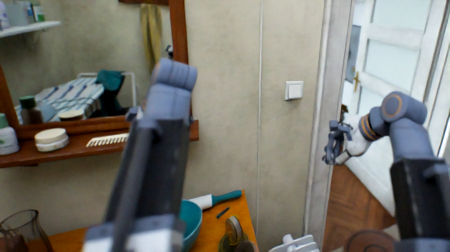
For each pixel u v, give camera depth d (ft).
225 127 3.150
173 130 1.187
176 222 0.998
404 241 1.061
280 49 3.144
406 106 1.366
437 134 5.468
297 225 4.325
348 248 5.795
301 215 4.289
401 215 1.170
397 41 6.334
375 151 7.450
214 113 3.028
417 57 5.759
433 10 5.330
